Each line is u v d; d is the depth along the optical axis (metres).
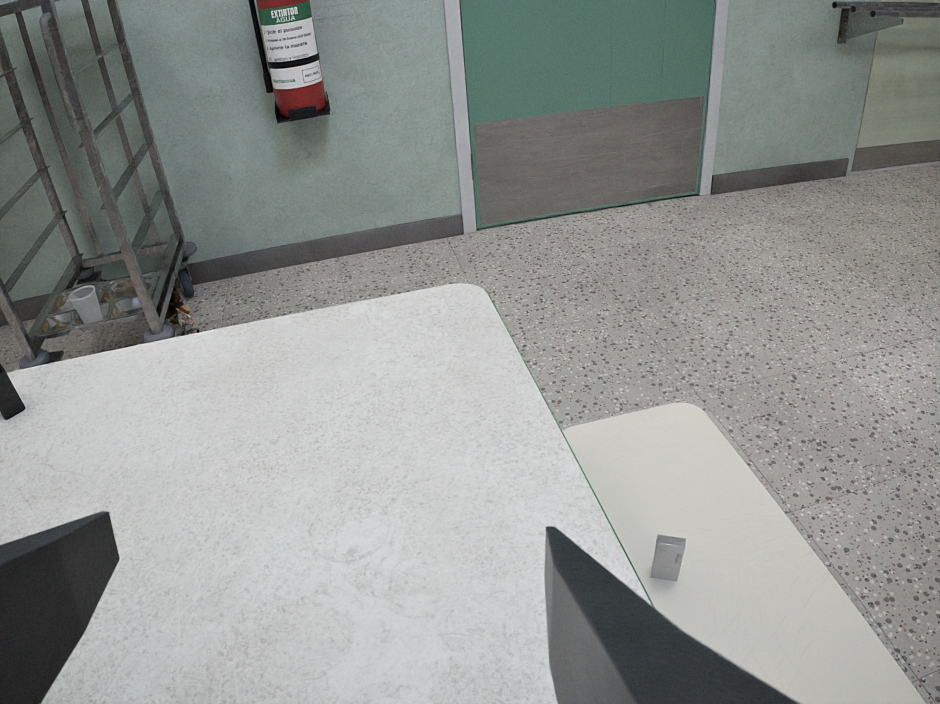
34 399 0.659
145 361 0.701
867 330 1.727
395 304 0.752
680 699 0.056
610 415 1.545
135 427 0.608
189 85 1.921
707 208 2.442
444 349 0.671
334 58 1.979
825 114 2.458
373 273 2.224
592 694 0.072
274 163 2.122
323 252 2.327
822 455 1.371
